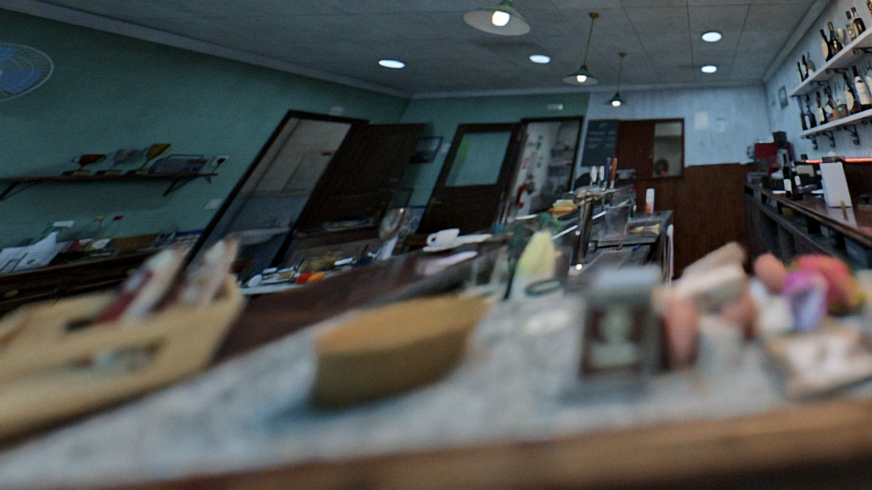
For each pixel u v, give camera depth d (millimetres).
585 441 298
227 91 2891
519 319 553
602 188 1552
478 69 3843
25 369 354
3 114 1961
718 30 3101
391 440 310
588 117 4647
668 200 4100
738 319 446
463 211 3834
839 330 448
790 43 3461
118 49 2354
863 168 1989
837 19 2356
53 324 488
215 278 489
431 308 483
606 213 2151
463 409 346
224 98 2872
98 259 2103
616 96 3276
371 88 4143
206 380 426
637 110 4732
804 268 547
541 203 6012
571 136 7271
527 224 1589
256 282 1868
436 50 3205
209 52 2782
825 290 510
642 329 384
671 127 6790
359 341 432
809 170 2702
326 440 314
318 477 280
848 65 2162
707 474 282
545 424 319
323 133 4386
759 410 321
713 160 4389
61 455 314
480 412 340
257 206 3894
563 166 6692
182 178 2630
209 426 342
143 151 2399
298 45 2917
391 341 375
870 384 350
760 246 3022
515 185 5535
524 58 3562
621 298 399
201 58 2745
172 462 299
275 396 385
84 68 2222
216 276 490
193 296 472
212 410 367
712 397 343
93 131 2250
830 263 541
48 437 339
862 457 291
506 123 4454
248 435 326
